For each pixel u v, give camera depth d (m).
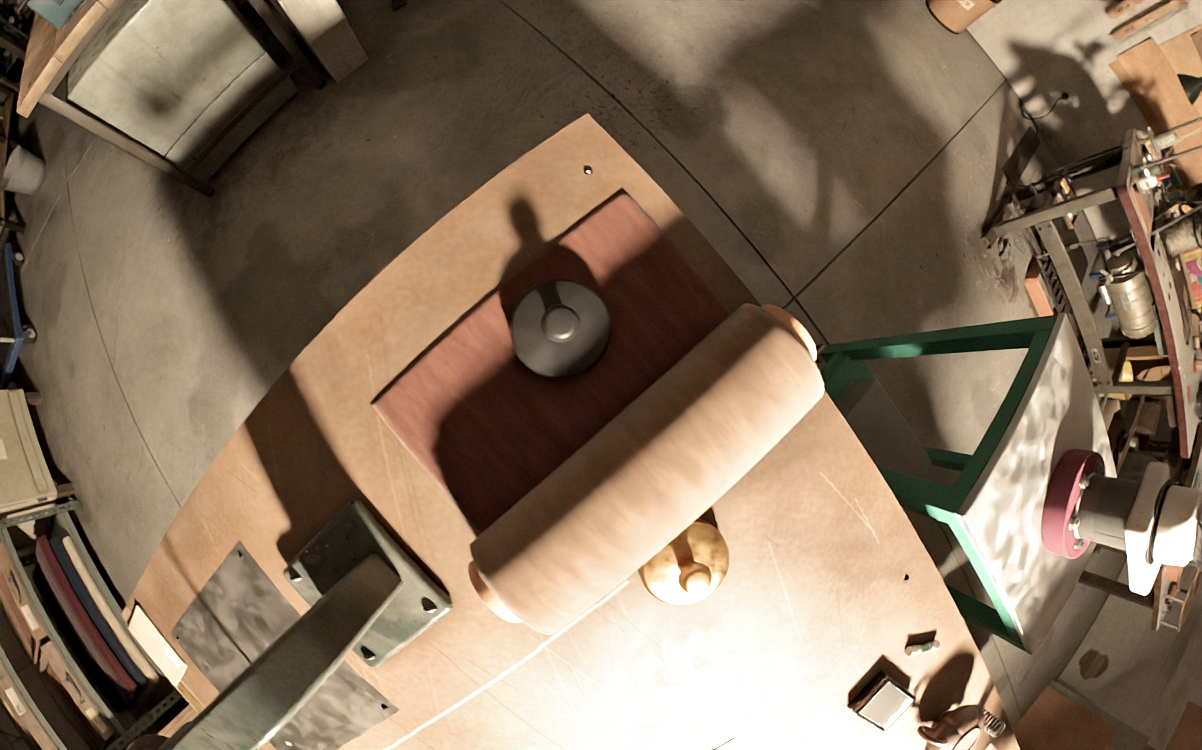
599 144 0.347
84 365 0.956
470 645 0.333
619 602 0.348
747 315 0.310
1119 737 0.811
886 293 1.319
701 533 0.335
